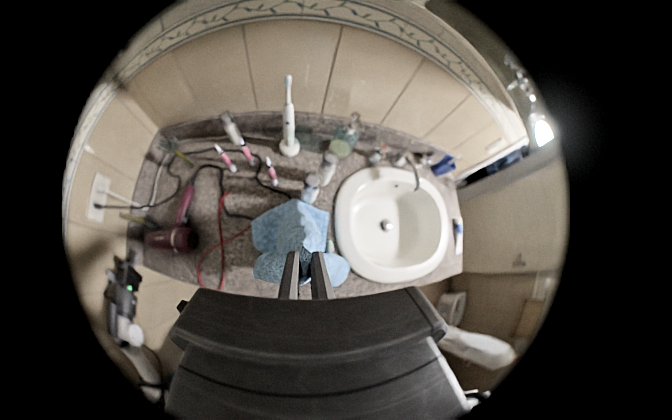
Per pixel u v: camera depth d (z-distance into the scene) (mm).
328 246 392
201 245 362
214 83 253
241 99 334
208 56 165
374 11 87
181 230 303
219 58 183
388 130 435
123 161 198
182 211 338
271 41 174
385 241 572
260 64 232
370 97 332
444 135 403
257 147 450
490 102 161
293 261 94
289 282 71
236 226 390
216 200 397
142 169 294
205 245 364
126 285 144
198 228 370
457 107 260
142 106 192
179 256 340
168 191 375
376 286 401
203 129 404
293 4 85
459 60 113
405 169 509
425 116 349
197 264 347
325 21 131
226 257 367
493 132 260
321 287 68
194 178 388
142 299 246
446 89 221
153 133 314
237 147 442
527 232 342
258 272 147
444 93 237
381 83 278
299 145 470
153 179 364
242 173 425
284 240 181
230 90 293
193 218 374
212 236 373
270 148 455
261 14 98
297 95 343
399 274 406
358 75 267
